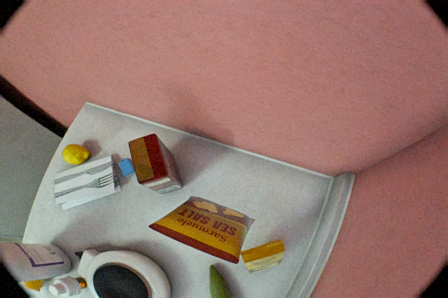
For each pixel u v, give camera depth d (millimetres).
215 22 162
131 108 436
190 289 342
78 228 387
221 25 163
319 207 397
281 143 351
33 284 272
